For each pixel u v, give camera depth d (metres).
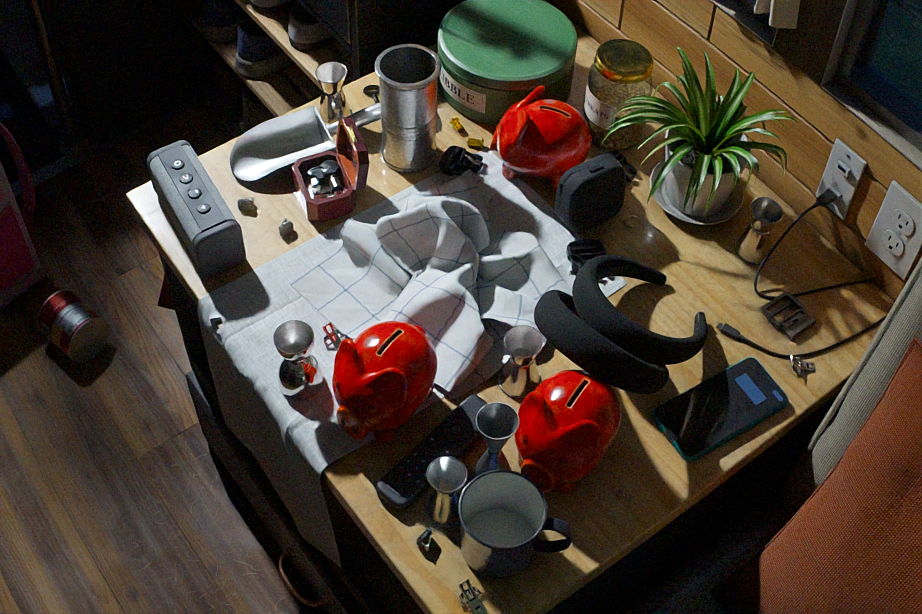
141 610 1.703
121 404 1.925
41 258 2.111
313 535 1.374
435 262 1.318
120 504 1.811
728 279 1.357
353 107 1.512
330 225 1.387
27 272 2.013
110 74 2.178
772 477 1.400
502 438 1.082
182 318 1.631
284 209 1.400
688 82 1.353
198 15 2.158
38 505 1.801
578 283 1.246
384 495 1.158
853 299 1.346
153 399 1.933
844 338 1.311
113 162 2.265
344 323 1.298
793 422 1.248
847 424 1.170
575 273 1.343
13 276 1.986
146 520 1.796
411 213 1.310
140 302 2.056
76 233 2.150
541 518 1.101
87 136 2.293
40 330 1.963
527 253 1.330
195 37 2.193
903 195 1.244
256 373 1.255
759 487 1.389
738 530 1.333
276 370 1.258
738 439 1.225
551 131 1.355
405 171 1.439
